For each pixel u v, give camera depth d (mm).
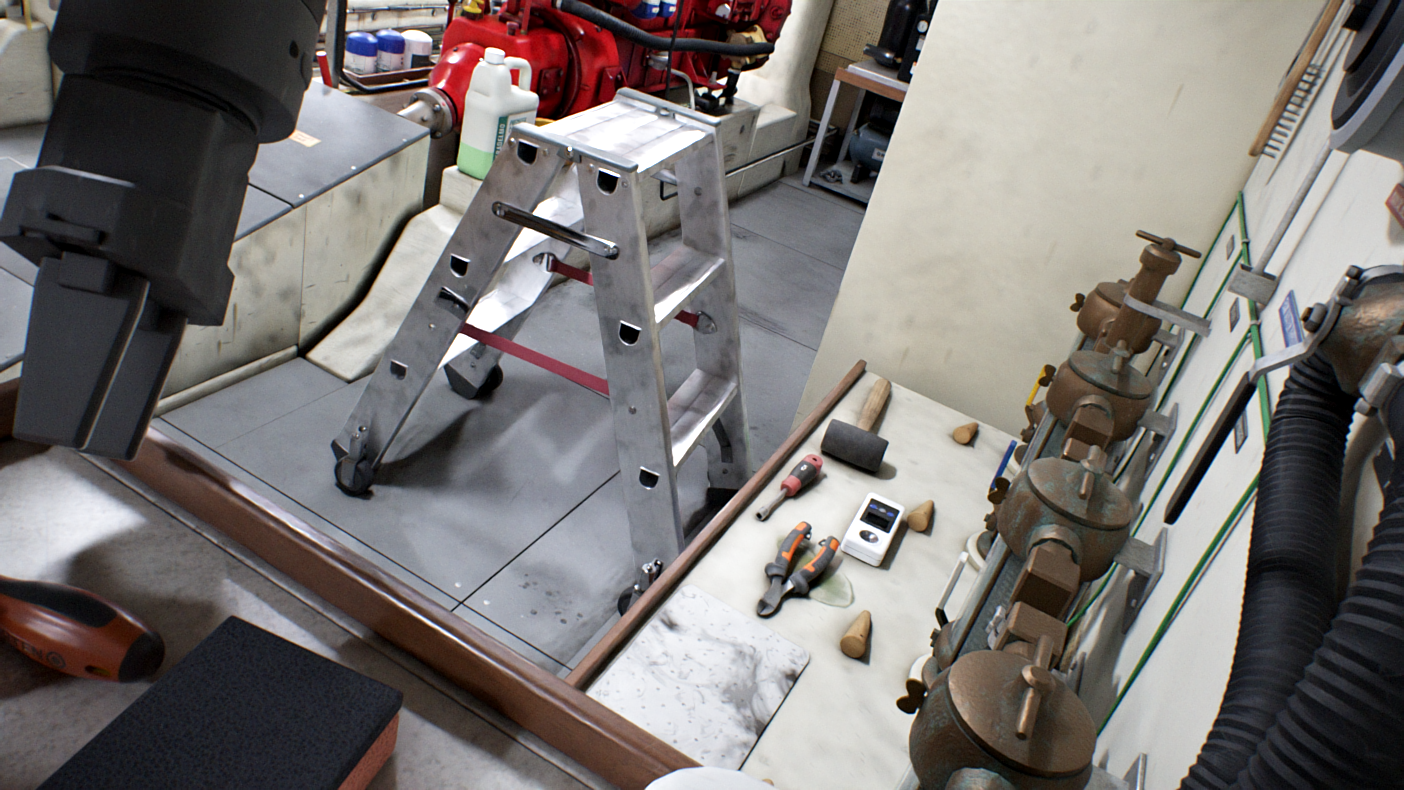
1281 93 1229
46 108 2927
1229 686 413
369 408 1797
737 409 1983
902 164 1790
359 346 2206
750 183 3951
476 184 2325
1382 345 400
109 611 329
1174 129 1571
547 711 349
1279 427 531
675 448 1707
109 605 332
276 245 1998
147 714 296
